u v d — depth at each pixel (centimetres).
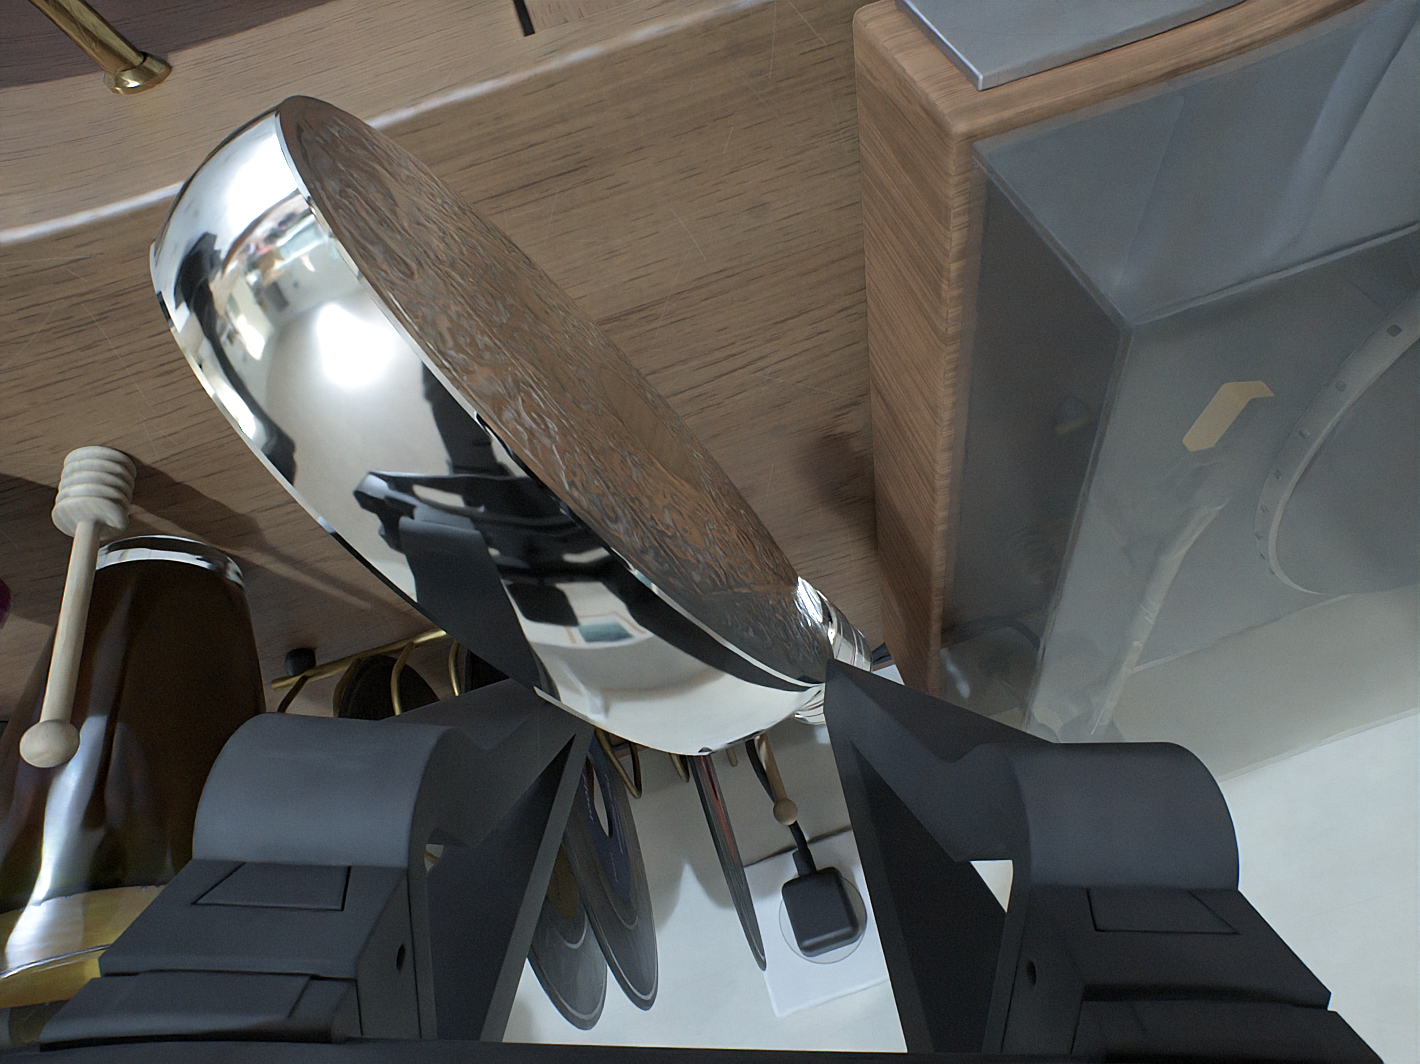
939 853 12.3
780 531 42.8
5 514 30.0
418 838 8.0
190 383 28.0
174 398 28.3
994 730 11.3
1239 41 19.7
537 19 27.9
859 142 26.2
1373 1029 44.5
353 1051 6.1
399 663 37.1
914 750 10.9
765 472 39.1
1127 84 19.8
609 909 33.3
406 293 9.7
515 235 27.2
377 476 9.5
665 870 54.8
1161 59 19.6
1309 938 46.8
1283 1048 6.4
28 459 28.6
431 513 9.7
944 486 30.0
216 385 9.6
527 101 24.2
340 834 7.8
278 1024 6.2
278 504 33.0
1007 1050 8.3
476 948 11.0
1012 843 8.3
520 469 9.7
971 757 9.2
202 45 31.4
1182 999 6.8
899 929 11.4
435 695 44.3
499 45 24.7
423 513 9.7
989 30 20.6
